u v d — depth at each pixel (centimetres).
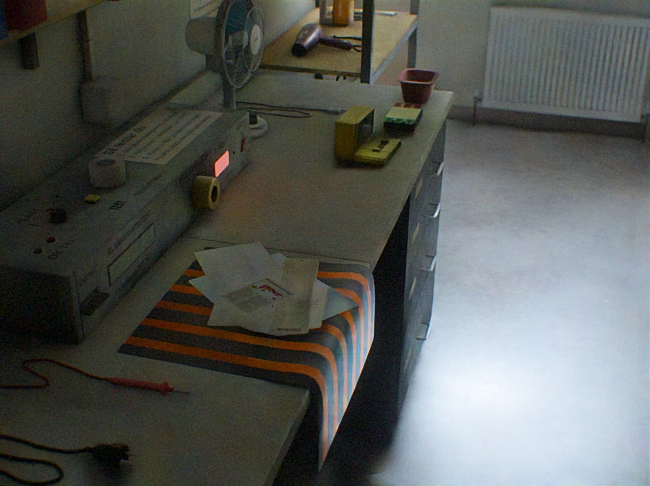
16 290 157.3
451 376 305.5
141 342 160.3
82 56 211.7
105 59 222.6
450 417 285.9
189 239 196.3
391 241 243.7
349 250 192.6
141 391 147.7
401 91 290.5
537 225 409.7
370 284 184.3
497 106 514.8
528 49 496.0
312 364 154.2
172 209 191.1
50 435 137.4
